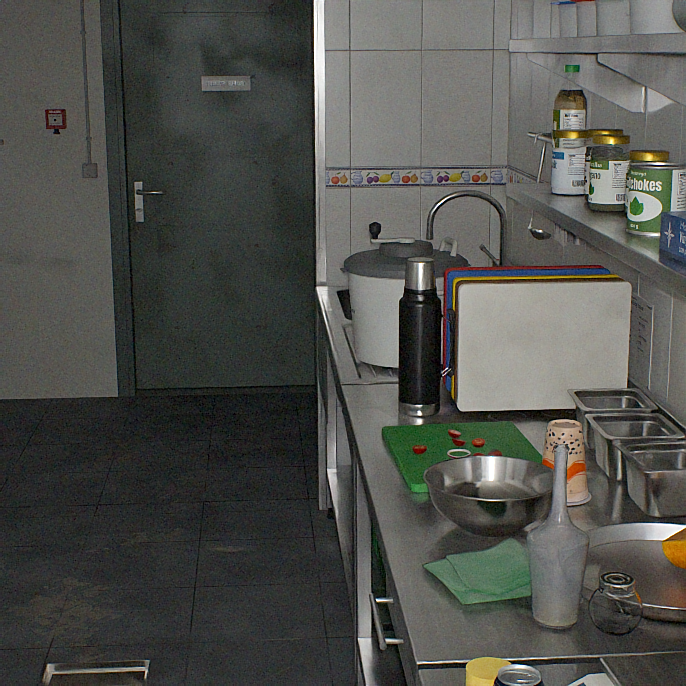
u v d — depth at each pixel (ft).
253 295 21.684
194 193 21.225
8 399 21.409
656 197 7.312
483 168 15.351
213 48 20.721
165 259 21.439
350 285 11.486
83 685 12.227
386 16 14.869
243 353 21.899
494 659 5.663
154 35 20.609
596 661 5.995
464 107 15.173
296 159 21.219
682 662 5.246
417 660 5.944
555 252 13.024
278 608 13.337
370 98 15.069
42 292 21.059
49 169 20.618
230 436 19.287
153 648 12.459
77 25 20.146
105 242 20.947
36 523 15.773
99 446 18.834
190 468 17.822
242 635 12.725
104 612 13.265
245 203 21.323
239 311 21.729
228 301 21.676
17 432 19.551
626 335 9.782
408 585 6.775
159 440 19.107
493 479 7.889
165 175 21.125
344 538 13.462
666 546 6.808
